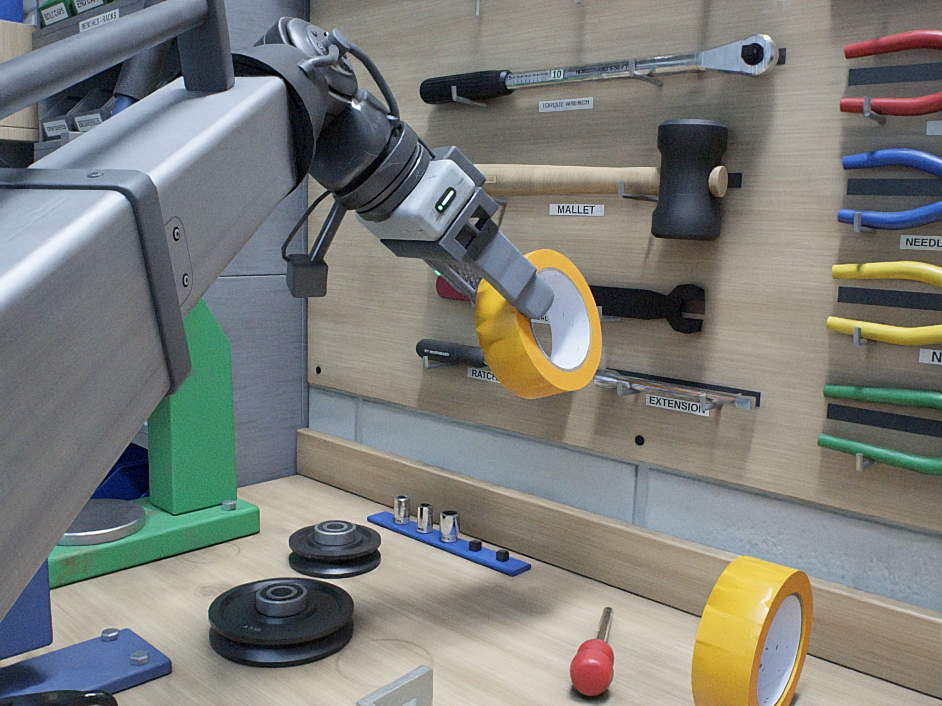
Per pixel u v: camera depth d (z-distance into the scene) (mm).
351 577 794
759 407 692
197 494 866
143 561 800
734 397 687
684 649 674
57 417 229
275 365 1082
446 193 551
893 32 595
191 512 865
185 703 573
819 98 636
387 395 999
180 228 319
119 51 310
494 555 844
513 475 901
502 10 832
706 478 753
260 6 999
